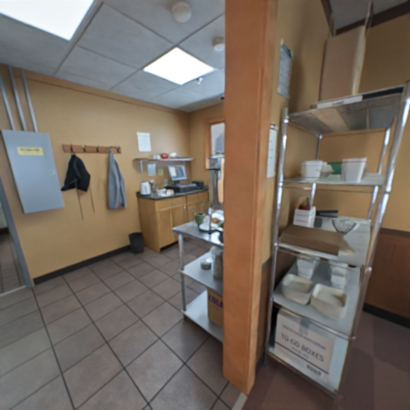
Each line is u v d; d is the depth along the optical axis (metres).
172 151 3.516
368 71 1.402
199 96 2.823
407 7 1.222
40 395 1.162
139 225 3.220
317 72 1.285
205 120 3.427
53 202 2.181
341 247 0.925
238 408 1.072
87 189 2.439
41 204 2.101
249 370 1.083
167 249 3.122
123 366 1.319
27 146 1.946
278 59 0.804
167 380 1.224
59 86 2.139
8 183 1.962
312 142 1.472
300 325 1.083
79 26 1.346
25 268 2.158
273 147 0.903
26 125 1.998
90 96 2.397
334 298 1.065
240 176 0.846
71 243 2.483
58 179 2.276
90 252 2.681
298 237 0.999
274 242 1.053
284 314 1.159
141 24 1.360
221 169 1.124
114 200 2.699
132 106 2.822
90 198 2.575
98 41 1.523
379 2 1.217
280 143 0.928
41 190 2.083
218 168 1.131
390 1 1.212
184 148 3.730
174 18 1.264
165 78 2.195
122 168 2.849
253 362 1.117
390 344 1.421
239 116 0.790
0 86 1.788
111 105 2.600
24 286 2.238
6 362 1.366
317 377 1.078
